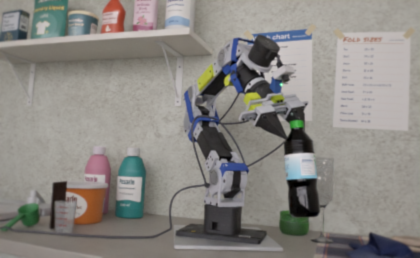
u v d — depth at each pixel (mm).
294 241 958
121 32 1167
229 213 910
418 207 1051
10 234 865
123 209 1187
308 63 1192
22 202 1317
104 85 1426
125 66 1406
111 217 1189
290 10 1229
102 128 1409
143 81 1375
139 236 905
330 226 1121
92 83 1445
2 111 1576
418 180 1059
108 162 1272
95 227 1015
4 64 1601
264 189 1194
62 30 1366
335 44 1173
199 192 1262
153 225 1086
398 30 1118
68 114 1465
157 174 1318
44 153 1482
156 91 1354
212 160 951
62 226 1003
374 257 757
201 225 1016
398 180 1076
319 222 1132
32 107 1526
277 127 796
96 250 774
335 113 1150
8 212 1075
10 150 1540
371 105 1120
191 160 1283
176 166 1298
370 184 1099
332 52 1173
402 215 1062
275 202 1179
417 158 1066
